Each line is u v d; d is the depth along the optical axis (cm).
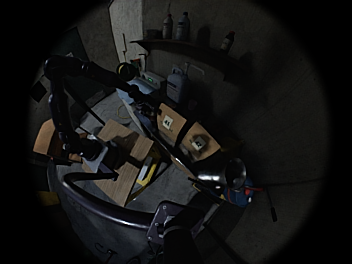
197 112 65.2
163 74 75.9
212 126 59.7
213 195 100.6
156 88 75.8
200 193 106.7
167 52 50.3
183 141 46.6
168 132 43.6
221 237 43.6
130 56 83.6
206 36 25.0
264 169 53.0
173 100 65.9
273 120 30.0
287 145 25.5
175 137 43.4
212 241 44.6
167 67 64.8
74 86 63.2
